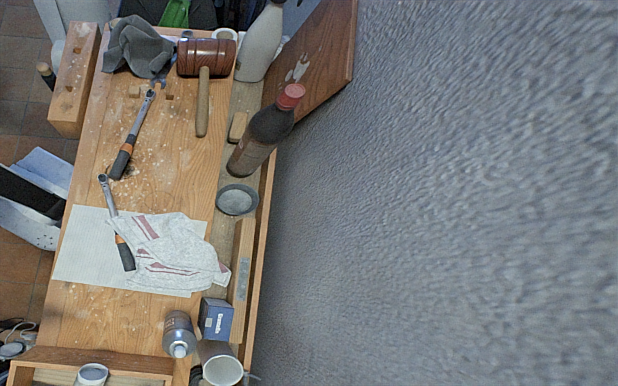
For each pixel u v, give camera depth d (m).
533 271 0.135
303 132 0.452
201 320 0.446
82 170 0.492
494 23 0.173
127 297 0.464
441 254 0.182
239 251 0.459
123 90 0.512
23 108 1.431
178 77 0.515
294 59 0.453
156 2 0.740
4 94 1.442
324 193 0.353
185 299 0.463
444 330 0.173
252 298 0.465
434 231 0.191
